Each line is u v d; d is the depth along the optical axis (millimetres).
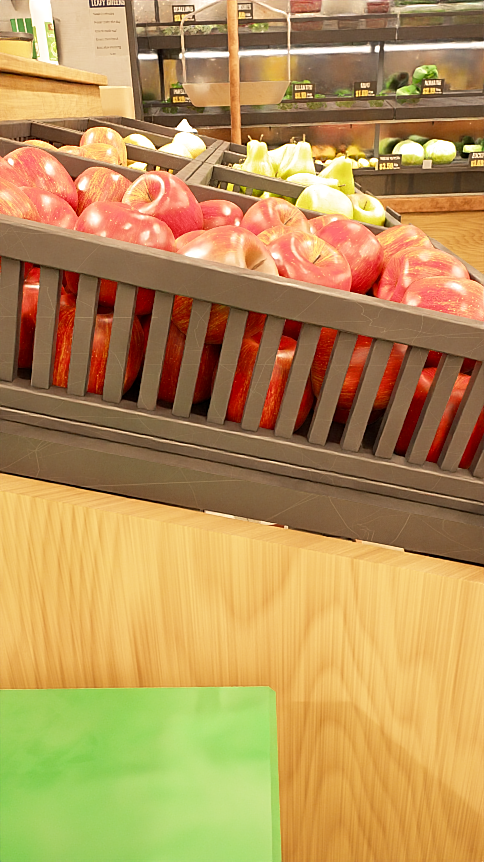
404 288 568
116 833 342
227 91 2017
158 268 398
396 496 464
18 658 488
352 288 617
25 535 441
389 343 422
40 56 1519
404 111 3351
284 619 469
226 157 1485
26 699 422
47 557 448
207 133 3869
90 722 405
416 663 485
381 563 447
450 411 463
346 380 445
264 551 444
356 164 3304
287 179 1187
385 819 561
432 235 3297
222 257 419
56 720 407
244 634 475
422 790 544
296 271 468
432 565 459
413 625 469
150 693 423
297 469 456
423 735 517
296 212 661
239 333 421
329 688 497
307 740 521
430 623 468
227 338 422
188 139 1373
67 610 468
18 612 469
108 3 3681
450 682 492
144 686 499
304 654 483
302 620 469
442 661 483
